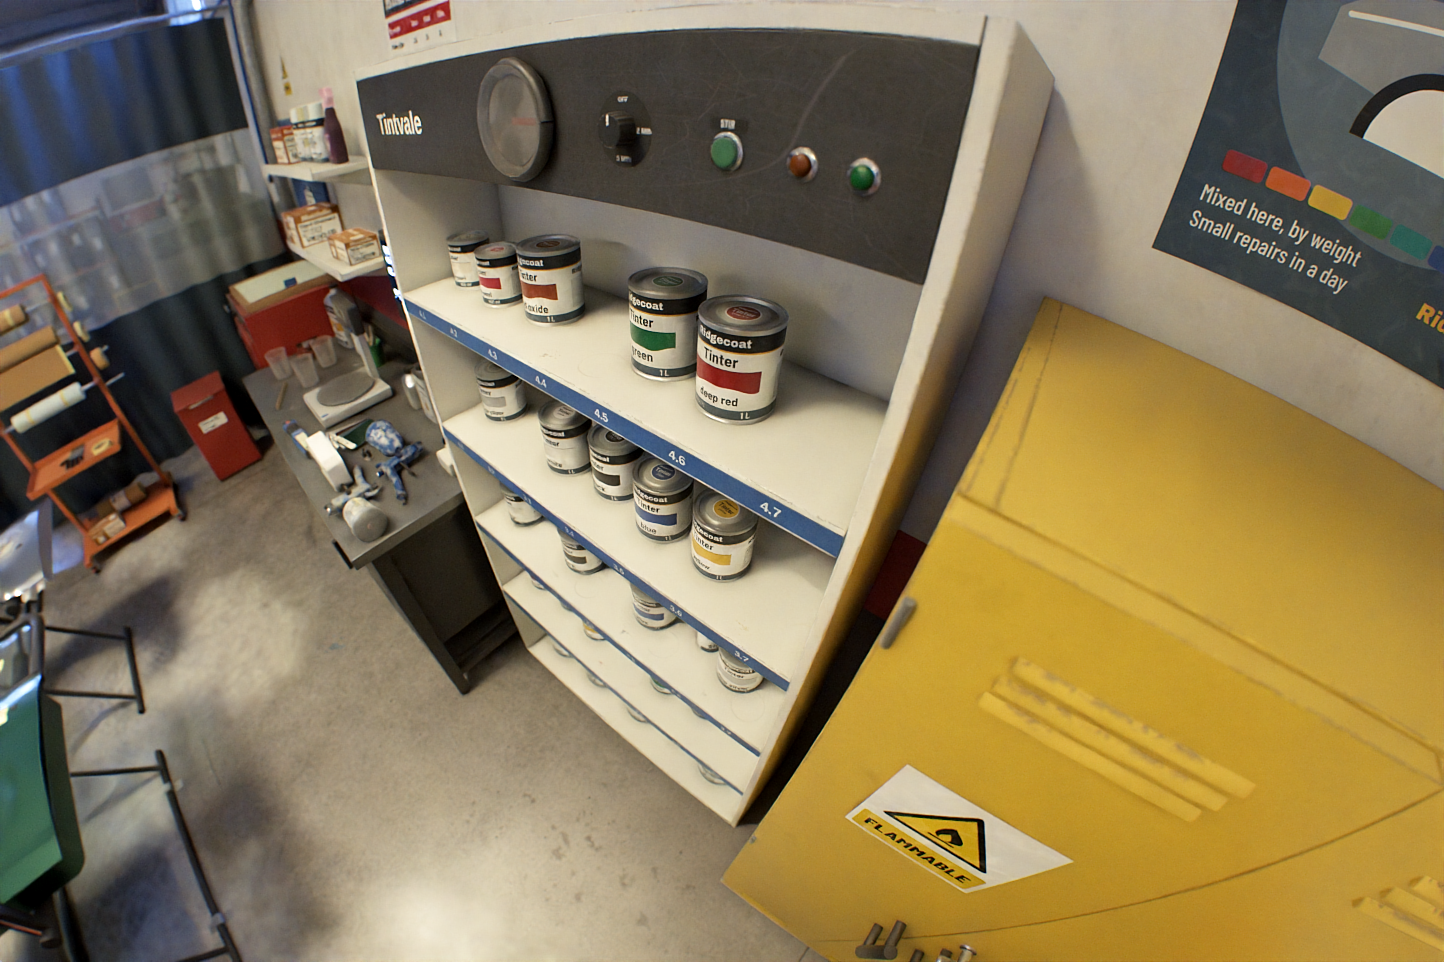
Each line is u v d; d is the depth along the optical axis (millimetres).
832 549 529
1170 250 410
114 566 1974
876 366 685
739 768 1214
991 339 591
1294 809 162
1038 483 256
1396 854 122
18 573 1009
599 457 925
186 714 1509
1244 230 352
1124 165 402
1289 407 371
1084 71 379
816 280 675
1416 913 110
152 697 1520
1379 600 185
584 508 979
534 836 1435
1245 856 192
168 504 2226
